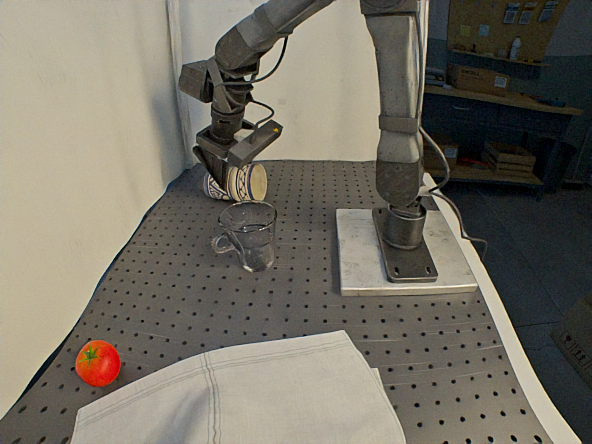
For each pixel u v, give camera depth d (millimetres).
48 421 260
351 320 396
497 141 2647
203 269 481
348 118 754
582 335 1057
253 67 481
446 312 396
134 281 457
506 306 1443
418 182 407
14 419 264
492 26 2034
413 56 332
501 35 2065
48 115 319
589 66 2146
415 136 381
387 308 410
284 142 805
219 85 449
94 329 367
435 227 535
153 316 398
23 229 287
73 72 349
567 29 2011
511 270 1671
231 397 287
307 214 606
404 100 359
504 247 1860
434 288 417
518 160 2254
